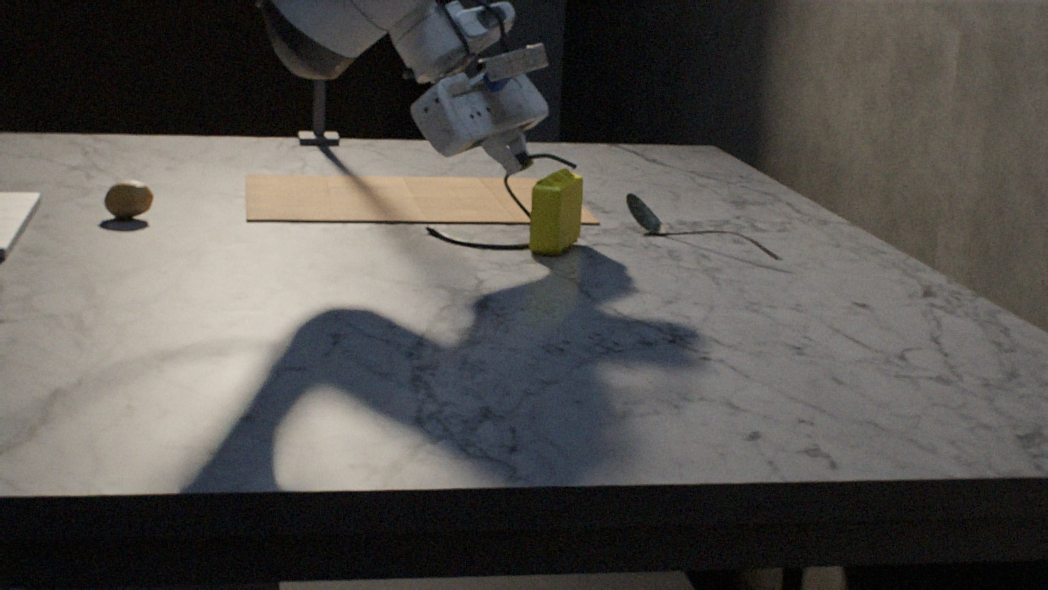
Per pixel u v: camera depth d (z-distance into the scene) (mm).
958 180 1985
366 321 1456
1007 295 1858
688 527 1105
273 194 2010
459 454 1122
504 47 1738
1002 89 1870
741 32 2841
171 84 5302
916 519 1122
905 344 1461
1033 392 1331
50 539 1022
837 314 1558
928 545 1141
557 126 4445
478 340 1410
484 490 1063
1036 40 1790
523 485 1069
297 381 1271
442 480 1071
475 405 1231
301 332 1410
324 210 1925
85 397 1208
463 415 1207
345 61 1733
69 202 1924
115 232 1773
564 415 1217
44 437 1118
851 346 1446
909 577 2128
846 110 2351
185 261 1653
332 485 1053
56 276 1567
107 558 1042
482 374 1311
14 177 2066
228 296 1521
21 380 1241
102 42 5232
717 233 1915
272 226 1840
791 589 2582
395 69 5415
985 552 1150
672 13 3292
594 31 4011
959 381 1353
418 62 1770
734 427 1207
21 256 1642
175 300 1498
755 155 2764
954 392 1321
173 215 1876
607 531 1096
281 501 1041
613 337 1440
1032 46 1799
